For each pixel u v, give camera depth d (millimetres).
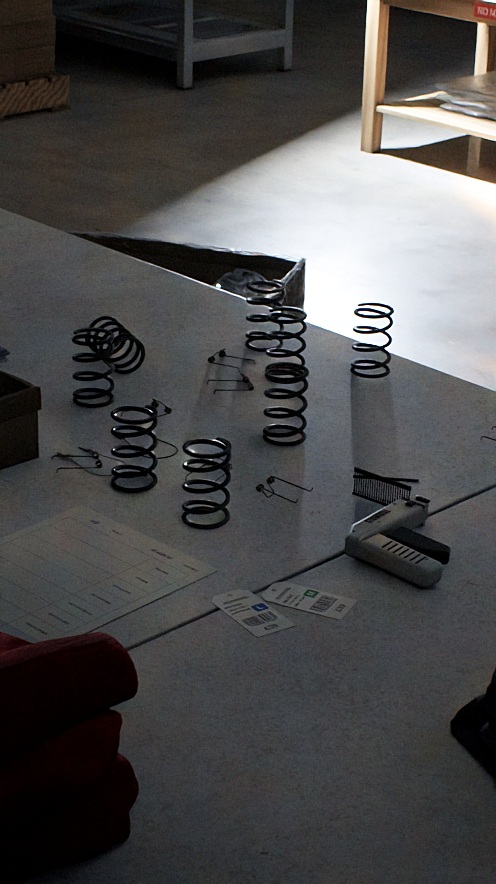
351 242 5831
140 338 2411
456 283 5467
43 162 6660
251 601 1740
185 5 7677
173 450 2071
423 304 5280
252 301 2353
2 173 6504
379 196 6345
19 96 7264
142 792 1444
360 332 2275
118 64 8302
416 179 6567
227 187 6406
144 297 2567
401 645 1671
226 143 6991
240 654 1648
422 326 5103
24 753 1325
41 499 1942
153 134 7095
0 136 7003
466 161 6823
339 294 5345
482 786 1463
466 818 1422
